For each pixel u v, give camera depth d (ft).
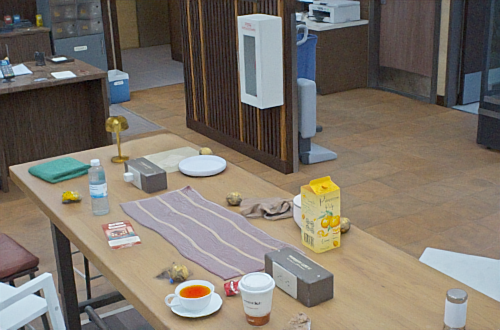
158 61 32.604
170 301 6.606
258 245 7.613
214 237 7.843
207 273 7.086
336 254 7.362
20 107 18.533
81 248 8.011
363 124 22.086
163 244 7.741
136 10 35.444
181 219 8.331
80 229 8.195
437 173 17.885
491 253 13.752
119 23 35.162
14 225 15.884
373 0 25.326
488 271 7.957
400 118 22.540
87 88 19.334
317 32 24.948
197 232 7.981
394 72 25.608
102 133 19.095
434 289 6.624
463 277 7.853
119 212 8.616
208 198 8.923
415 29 24.289
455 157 18.940
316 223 7.287
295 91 17.620
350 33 25.548
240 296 6.642
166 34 36.624
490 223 15.020
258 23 16.588
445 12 22.705
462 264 8.133
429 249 8.514
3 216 16.387
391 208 15.955
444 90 23.460
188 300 6.262
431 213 15.616
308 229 7.444
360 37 25.846
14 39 22.869
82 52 24.242
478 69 23.487
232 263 7.252
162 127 22.616
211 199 8.888
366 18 25.820
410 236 14.587
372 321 6.159
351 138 20.818
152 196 9.058
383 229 14.948
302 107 18.446
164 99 25.984
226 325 6.189
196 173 9.576
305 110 18.466
